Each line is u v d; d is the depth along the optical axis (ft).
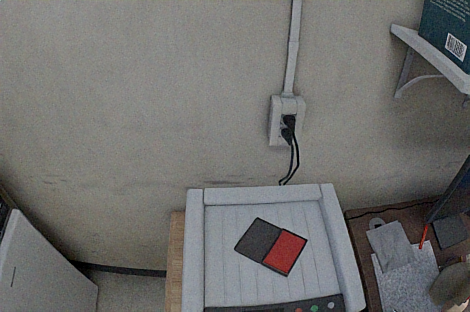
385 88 2.027
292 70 1.877
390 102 2.130
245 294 1.772
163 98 2.040
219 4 1.553
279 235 2.118
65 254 4.172
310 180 2.810
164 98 2.041
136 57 1.775
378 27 1.640
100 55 1.723
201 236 2.012
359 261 2.479
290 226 2.201
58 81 1.814
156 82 1.936
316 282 1.818
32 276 2.314
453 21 1.043
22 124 2.060
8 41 1.435
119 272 4.575
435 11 1.195
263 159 2.556
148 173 2.620
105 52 1.712
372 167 2.733
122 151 2.399
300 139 2.402
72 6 1.403
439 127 2.351
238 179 2.736
